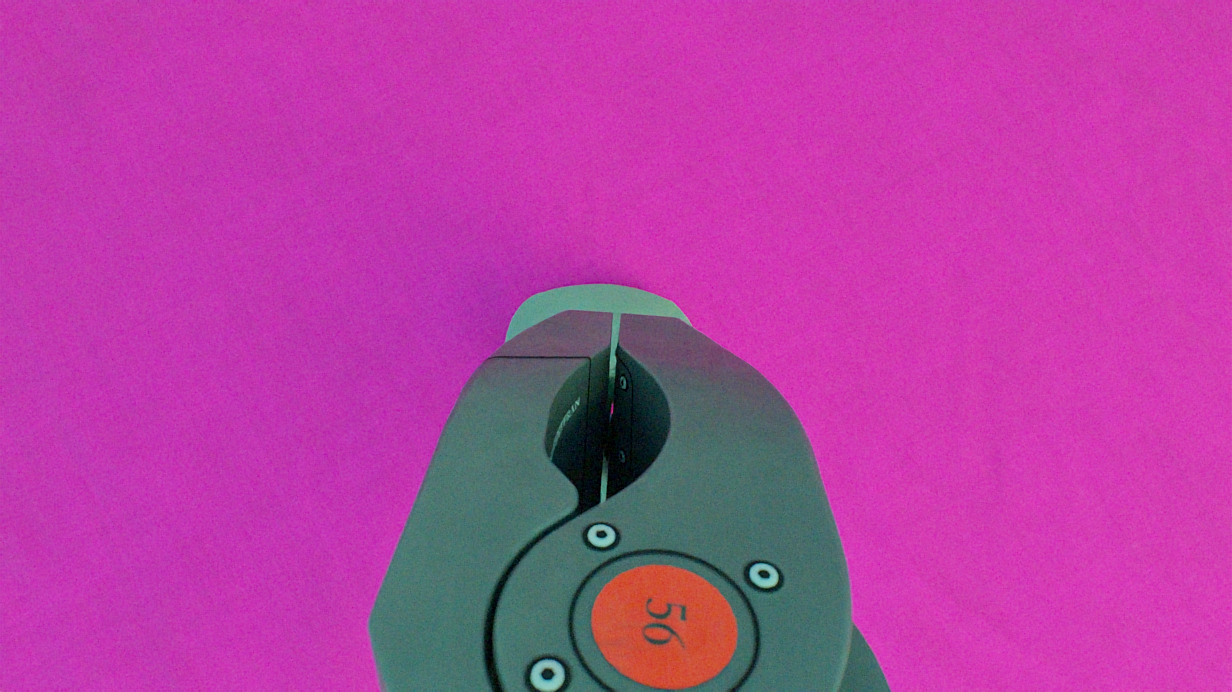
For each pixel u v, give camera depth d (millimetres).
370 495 349
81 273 359
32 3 375
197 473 349
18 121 368
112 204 363
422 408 354
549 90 375
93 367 354
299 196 366
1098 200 374
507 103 374
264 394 354
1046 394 361
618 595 93
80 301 357
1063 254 370
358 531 347
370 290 361
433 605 90
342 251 363
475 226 366
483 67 376
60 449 349
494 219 366
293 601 342
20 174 364
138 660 338
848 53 381
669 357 149
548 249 365
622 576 95
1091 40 384
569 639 87
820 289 365
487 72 375
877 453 356
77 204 363
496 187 368
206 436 351
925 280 367
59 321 356
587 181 370
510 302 361
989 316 365
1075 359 363
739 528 104
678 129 374
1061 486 356
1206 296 369
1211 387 363
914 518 353
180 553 344
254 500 348
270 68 374
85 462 348
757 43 380
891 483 354
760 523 105
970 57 382
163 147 367
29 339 355
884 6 384
